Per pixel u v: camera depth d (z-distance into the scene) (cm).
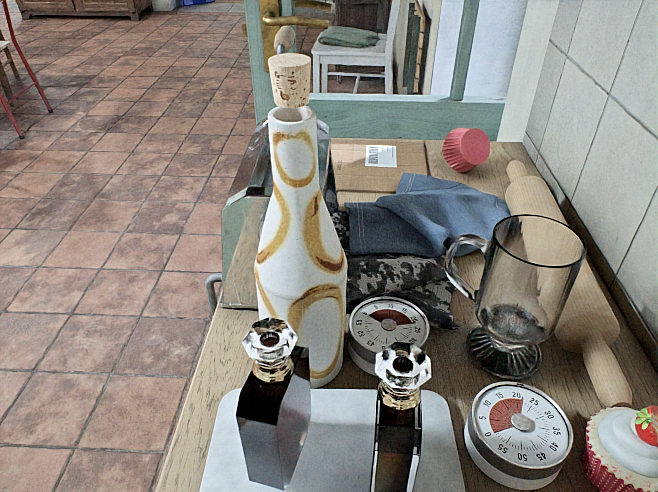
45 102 313.3
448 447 39.3
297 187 33.8
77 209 228.0
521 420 38.7
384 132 110.8
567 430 38.5
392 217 64.8
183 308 176.8
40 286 186.0
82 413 142.7
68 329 168.7
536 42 83.7
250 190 44.6
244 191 44.8
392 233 61.6
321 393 43.3
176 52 423.2
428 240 61.0
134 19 509.2
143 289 184.7
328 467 37.9
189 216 224.2
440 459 38.5
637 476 34.4
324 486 36.8
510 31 184.1
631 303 51.3
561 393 44.6
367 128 110.4
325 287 37.5
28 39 454.8
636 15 52.0
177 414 142.9
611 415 37.6
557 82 71.8
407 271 53.6
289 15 96.6
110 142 283.8
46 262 197.3
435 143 85.2
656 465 33.8
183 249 204.2
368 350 44.4
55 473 128.5
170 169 258.5
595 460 36.2
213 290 56.0
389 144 84.0
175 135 291.5
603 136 58.1
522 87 90.0
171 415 142.2
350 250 59.4
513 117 94.6
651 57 49.1
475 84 197.1
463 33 97.6
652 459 34.1
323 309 38.8
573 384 45.4
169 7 542.9
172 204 231.6
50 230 215.4
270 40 99.3
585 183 62.2
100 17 522.6
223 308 53.2
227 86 357.2
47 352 161.1
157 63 399.2
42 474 128.3
